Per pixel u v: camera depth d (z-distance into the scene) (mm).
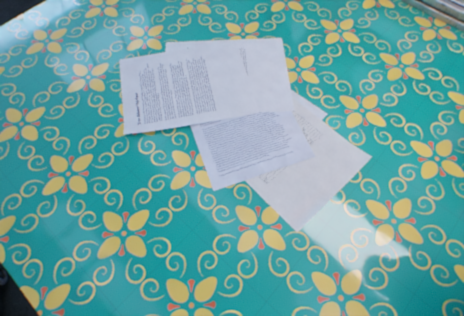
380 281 487
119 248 509
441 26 742
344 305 472
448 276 491
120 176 566
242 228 524
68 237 517
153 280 487
